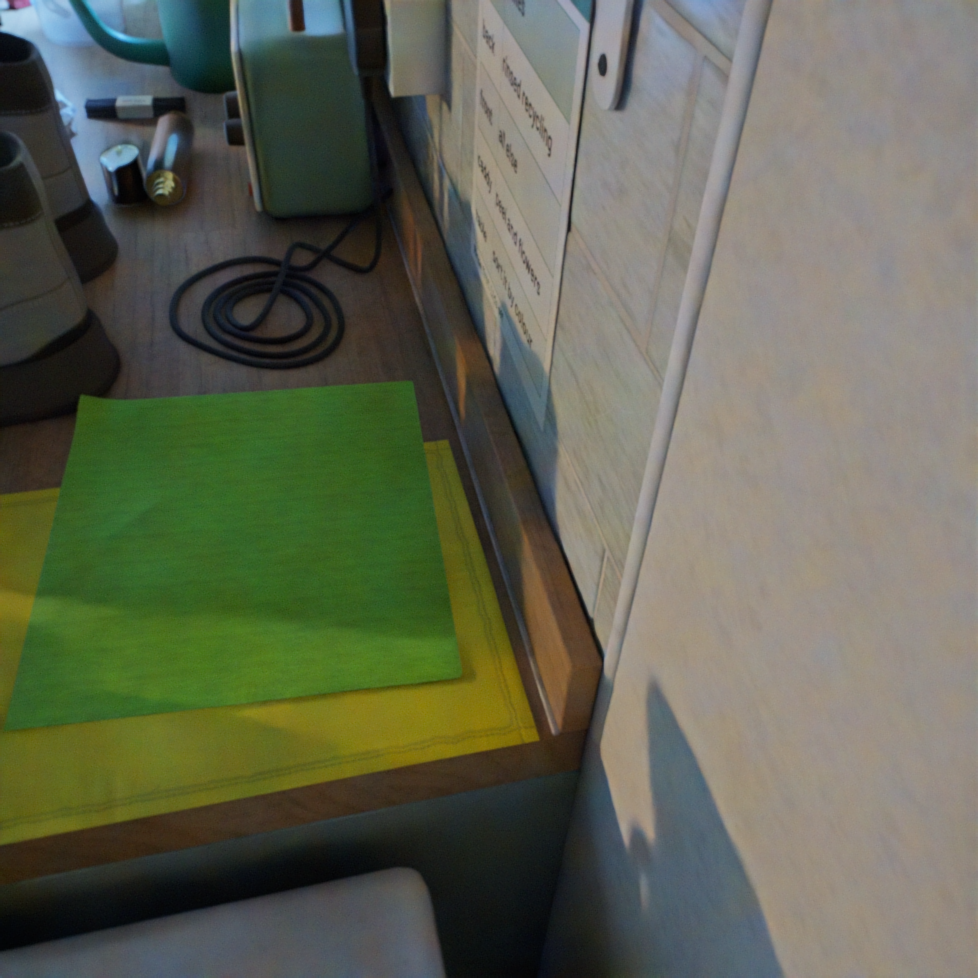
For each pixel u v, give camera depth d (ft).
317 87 2.308
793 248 0.722
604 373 1.204
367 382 2.092
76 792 1.370
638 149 1.003
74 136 2.872
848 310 0.662
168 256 2.437
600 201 1.139
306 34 2.263
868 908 0.745
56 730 1.440
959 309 0.553
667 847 1.209
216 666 1.530
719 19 0.790
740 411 0.845
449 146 2.010
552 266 1.354
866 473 0.667
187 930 1.397
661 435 1.020
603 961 1.630
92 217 2.290
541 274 1.417
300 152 2.413
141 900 1.531
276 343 2.173
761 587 0.851
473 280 1.951
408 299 2.338
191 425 1.958
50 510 1.768
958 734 0.607
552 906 2.012
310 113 2.349
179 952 1.374
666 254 0.961
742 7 0.751
